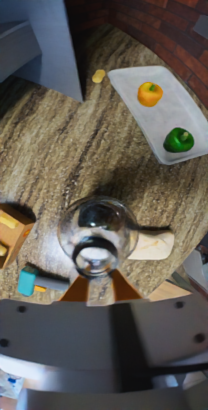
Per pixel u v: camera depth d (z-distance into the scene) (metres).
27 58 0.179
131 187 0.374
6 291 0.385
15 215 0.336
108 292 0.387
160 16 0.155
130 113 0.365
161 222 0.379
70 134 0.366
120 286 0.118
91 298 0.387
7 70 0.175
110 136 0.368
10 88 0.354
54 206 0.374
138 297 0.101
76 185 0.373
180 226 0.380
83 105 0.362
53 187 0.372
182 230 0.381
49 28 0.108
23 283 0.345
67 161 0.370
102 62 0.353
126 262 0.383
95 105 0.363
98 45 0.347
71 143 0.367
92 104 0.362
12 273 0.382
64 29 0.108
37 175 0.370
